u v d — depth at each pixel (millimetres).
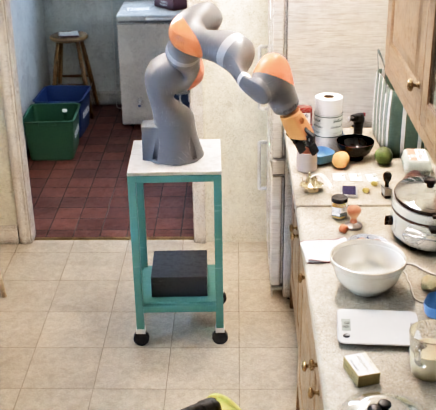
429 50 2201
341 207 2997
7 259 4729
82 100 6268
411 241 2778
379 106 3589
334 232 2929
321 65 3759
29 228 4859
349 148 3435
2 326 4125
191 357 3870
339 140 3537
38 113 6233
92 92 7053
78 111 6162
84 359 3871
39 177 5749
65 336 4040
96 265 4650
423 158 3319
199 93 4487
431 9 2173
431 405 2090
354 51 3729
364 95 3810
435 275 2654
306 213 3065
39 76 6654
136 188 3653
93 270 4601
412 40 2421
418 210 2726
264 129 4577
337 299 2540
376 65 3752
